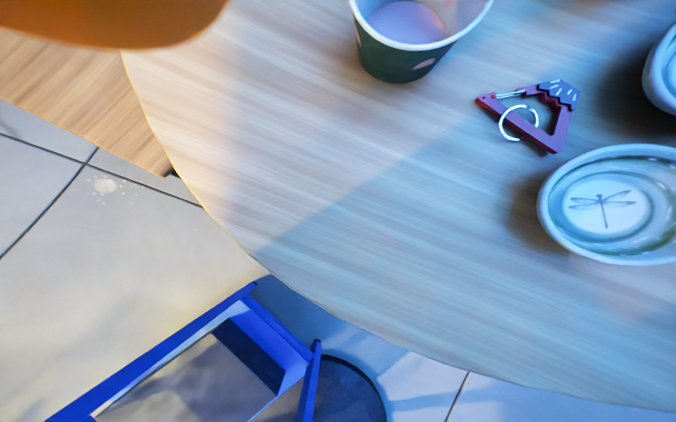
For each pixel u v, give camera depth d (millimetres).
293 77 201
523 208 201
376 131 201
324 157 199
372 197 199
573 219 193
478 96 199
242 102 200
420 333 196
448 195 200
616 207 194
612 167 192
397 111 202
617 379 198
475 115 203
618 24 207
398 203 199
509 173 202
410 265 197
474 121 203
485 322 197
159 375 664
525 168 202
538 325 198
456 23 186
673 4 208
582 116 205
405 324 196
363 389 875
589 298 199
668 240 187
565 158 203
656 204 193
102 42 52
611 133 204
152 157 475
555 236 177
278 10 203
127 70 199
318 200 198
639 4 208
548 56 206
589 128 204
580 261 200
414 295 197
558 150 195
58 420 320
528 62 205
